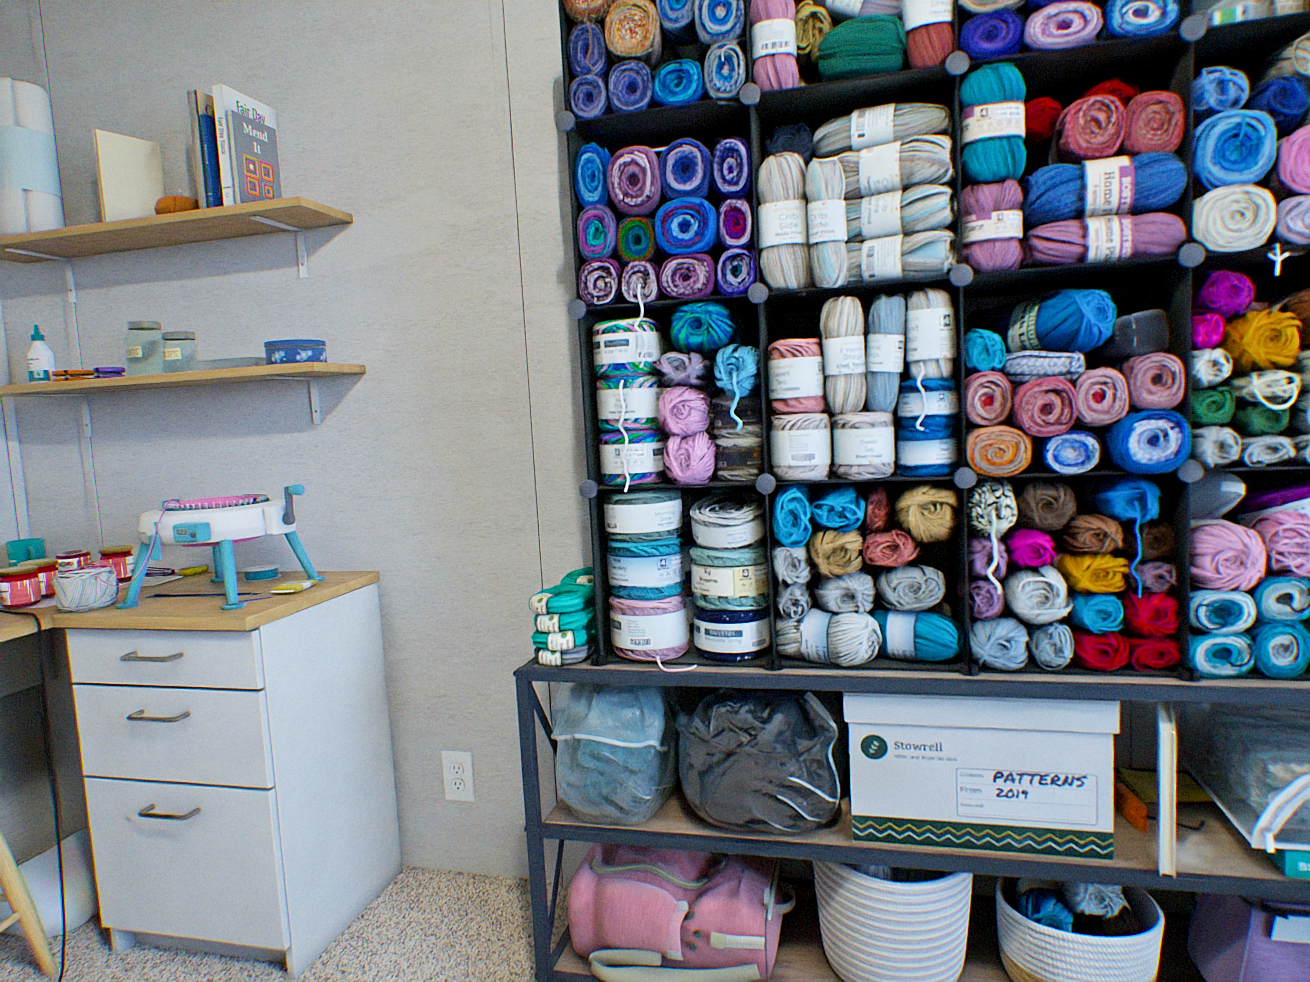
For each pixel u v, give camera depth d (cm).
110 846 172.8
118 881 173.3
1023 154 123.4
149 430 212.9
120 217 191.2
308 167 194.0
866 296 145.8
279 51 192.7
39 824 226.5
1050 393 124.4
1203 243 118.2
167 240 199.5
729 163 134.5
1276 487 136.5
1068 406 123.8
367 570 201.3
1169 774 123.1
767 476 136.9
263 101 195.1
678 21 134.1
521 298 183.8
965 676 131.4
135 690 166.9
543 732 193.6
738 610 142.5
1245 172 115.9
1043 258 124.5
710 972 147.6
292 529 177.6
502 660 194.8
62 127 209.9
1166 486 131.6
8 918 165.8
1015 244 125.2
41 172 198.5
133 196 193.5
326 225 193.2
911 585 135.9
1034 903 139.9
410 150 187.2
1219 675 123.8
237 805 163.6
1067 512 128.7
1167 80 126.0
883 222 130.2
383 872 197.1
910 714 133.5
